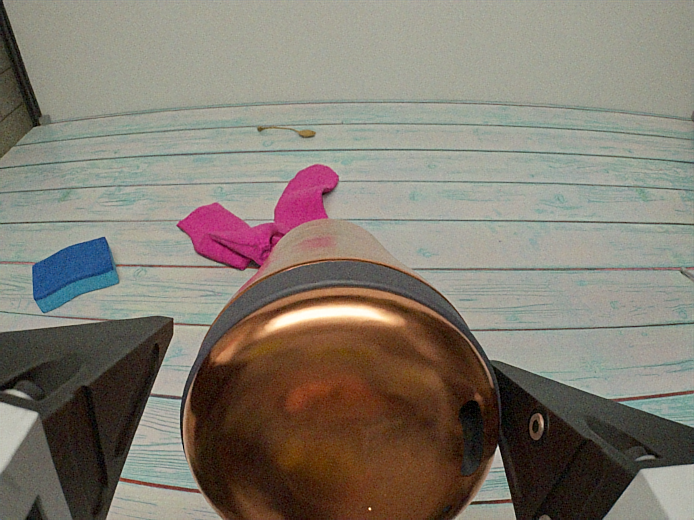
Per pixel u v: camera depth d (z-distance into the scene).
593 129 0.747
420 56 0.783
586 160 0.671
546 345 0.427
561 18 0.710
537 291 0.479
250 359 0.090
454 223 0.569
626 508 0.057
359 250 0.128
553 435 0.082
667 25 0.684
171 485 0.340
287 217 0.577
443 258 0.524
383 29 0.756
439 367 0.092
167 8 0.741
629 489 0.058
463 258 0.522
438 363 0.092
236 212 0.605
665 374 0.387
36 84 0.836
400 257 0.528
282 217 0.578
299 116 0.805
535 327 0.444
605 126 0.756
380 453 0.092
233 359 0.091
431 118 0.780
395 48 0.777
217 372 0.091
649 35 0.703
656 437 0.073
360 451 0.092
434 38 0.760
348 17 0.746
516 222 0.565
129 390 0.084
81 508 0.061
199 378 0.093
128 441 0.085
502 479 0.334
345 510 0.094
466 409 0.103
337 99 0.848
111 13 0.744
